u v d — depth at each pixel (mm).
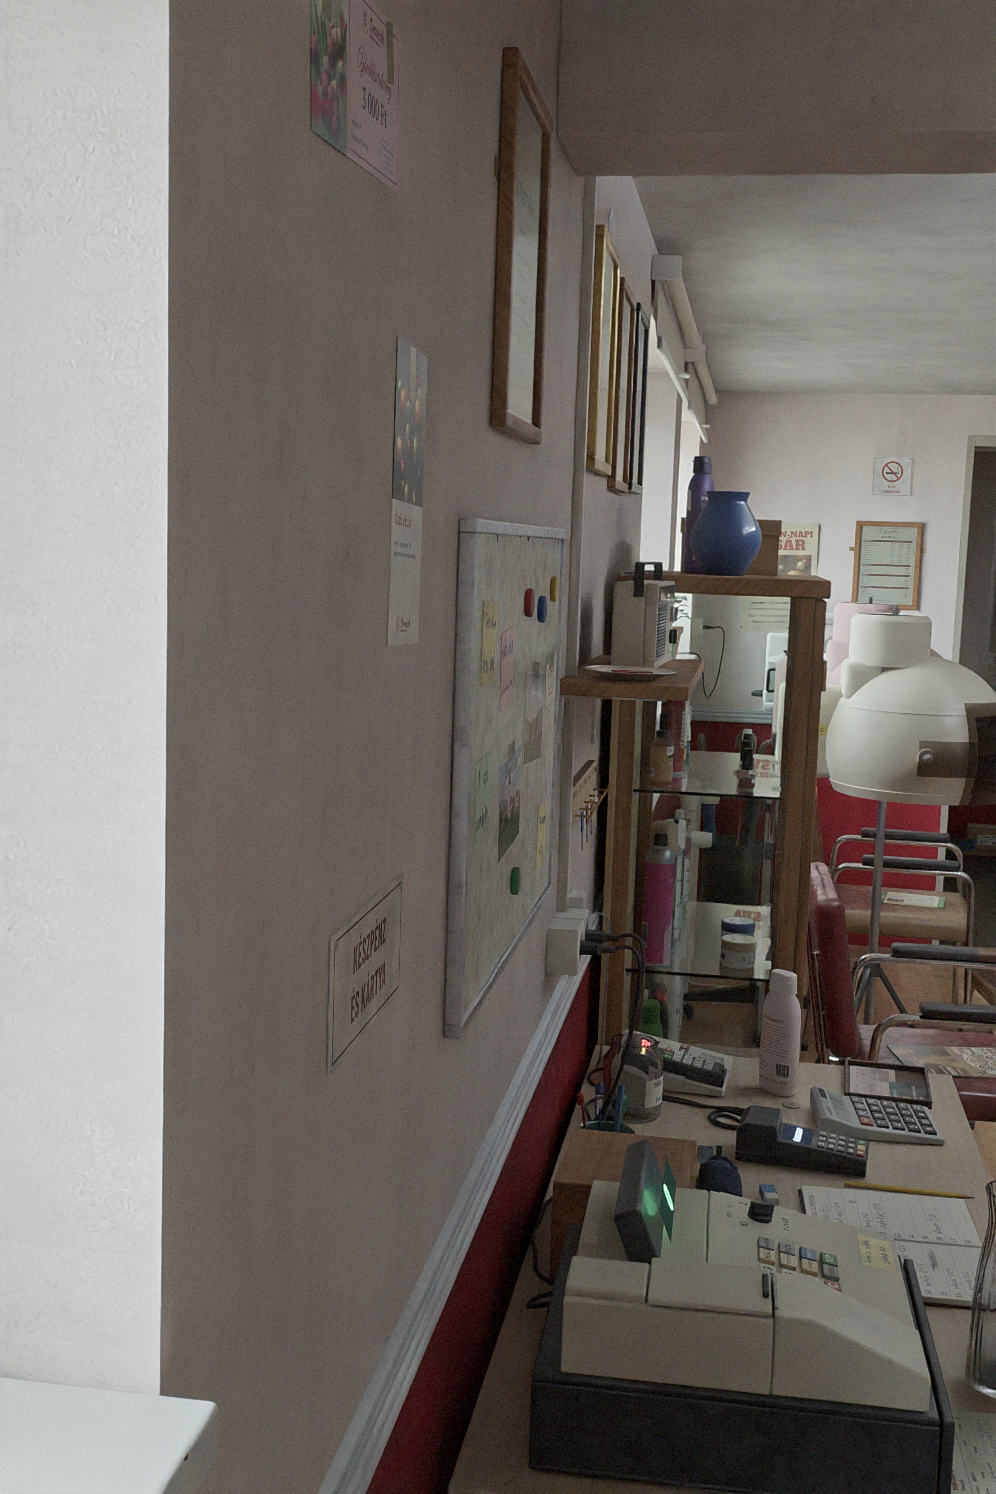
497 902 1587
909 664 3513
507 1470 1453
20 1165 734
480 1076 1617
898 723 3431
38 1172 733
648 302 3217
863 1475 1401
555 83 1763
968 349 4799
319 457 914
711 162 1883
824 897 3480
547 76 1702
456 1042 1467
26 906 718
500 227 1442
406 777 1191
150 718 698
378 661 1083
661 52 1755
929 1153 2259
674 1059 2469
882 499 6202
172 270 677
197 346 711
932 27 1708
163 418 680
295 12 827
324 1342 1038
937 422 6135
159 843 704
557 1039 2299
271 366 817
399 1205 1251
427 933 1303
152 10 660
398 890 1173
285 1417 954
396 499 1105
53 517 694
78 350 683
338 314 938
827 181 2707
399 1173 1244
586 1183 1803
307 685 914
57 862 713
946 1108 2446
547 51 1692
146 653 694
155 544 688
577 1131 1962
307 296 874
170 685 700
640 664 2269
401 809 1180
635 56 1760
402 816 1185
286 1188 928
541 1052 2031
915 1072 2595
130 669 697
